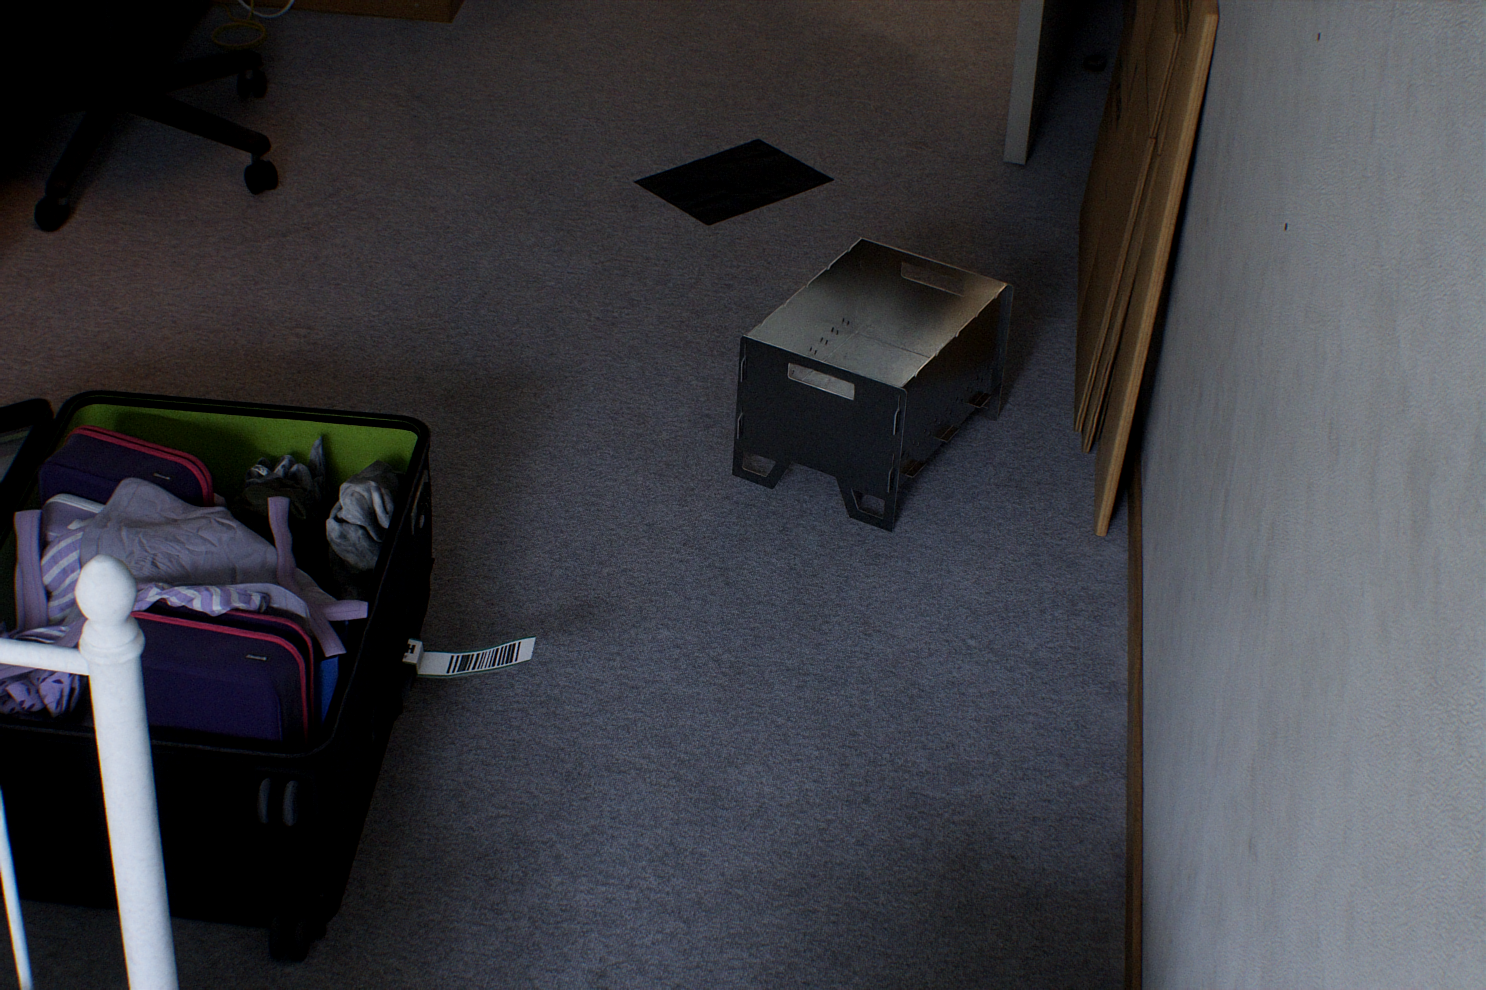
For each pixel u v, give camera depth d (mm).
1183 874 2454
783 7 5019
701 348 3891
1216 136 2973
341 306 3946
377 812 2967
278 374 3770
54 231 4111
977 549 3479
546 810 2987
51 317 3879
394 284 4012
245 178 4245
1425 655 1397
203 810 2686
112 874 2756
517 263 4087
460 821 2962
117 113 4276
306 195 4252
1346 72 1946
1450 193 1468
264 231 4140
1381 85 1766
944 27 4978
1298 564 1935
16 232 4104
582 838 2949
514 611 3310
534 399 3745
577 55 4777
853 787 3049
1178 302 3261
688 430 3695
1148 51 3675
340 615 2826
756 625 3311
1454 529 1357
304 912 2747
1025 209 4337
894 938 2834
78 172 4109
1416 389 1517
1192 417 2910
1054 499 3592
